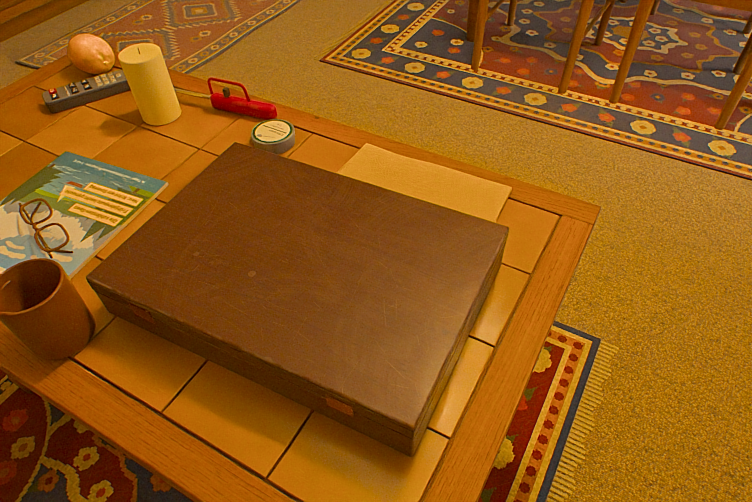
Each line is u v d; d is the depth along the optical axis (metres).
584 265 1.399
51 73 1.083
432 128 1.821
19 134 0.944
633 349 1.228
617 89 1.844
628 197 1.569
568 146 1.737
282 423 0.575
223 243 0.658
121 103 1.004
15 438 1.113
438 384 0.544
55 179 0.848
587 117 1.830
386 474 0.537
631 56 1.762
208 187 0.729
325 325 0.573
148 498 1.027
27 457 1.086
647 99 1.895
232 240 0.661
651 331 1.259
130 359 0.632
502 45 2.180
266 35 2.302
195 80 1.052
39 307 0.566
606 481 1.035
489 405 0.583
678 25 2.260
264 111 0.936
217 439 0.565
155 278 0.623
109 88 1.009
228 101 0.953
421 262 0.630
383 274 0.619
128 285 0.617
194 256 0.644
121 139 0.927
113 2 2.565
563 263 0.715
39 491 1.041
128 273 0.629
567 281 0.695
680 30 2.230
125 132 0.941
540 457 1.062
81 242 0.754
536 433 1.095
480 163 1.689
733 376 1.177
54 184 0.840
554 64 2.070
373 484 0.530
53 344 0.608
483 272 0.617
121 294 0.610
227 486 0.532
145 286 0.615
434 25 2.312
